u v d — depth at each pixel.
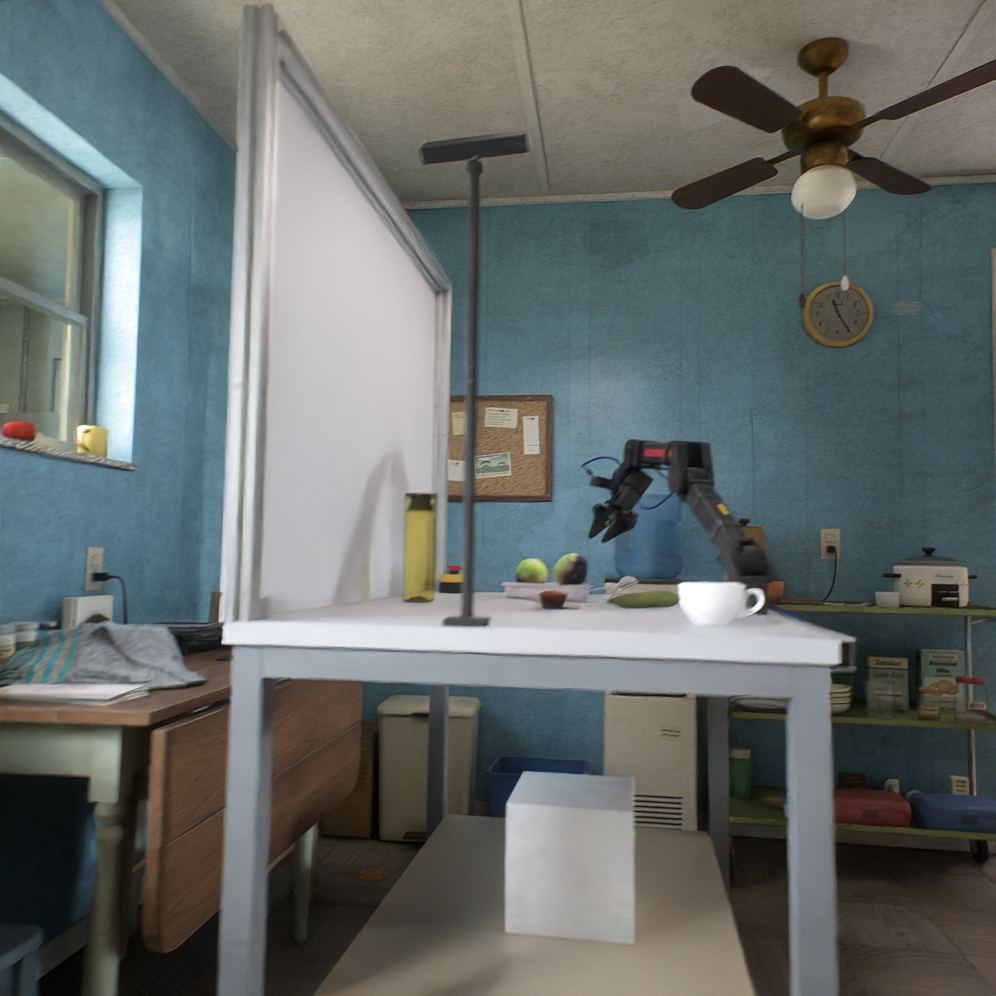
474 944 1.689
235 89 2.684
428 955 1.640
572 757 3.244
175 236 2.627
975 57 2.469
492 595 2.351
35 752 1.393
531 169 3.184
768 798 2.908
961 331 3.169
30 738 1.396
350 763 2.229
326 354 1.699
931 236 3.209
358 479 1.899
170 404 2.599
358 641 1.246
